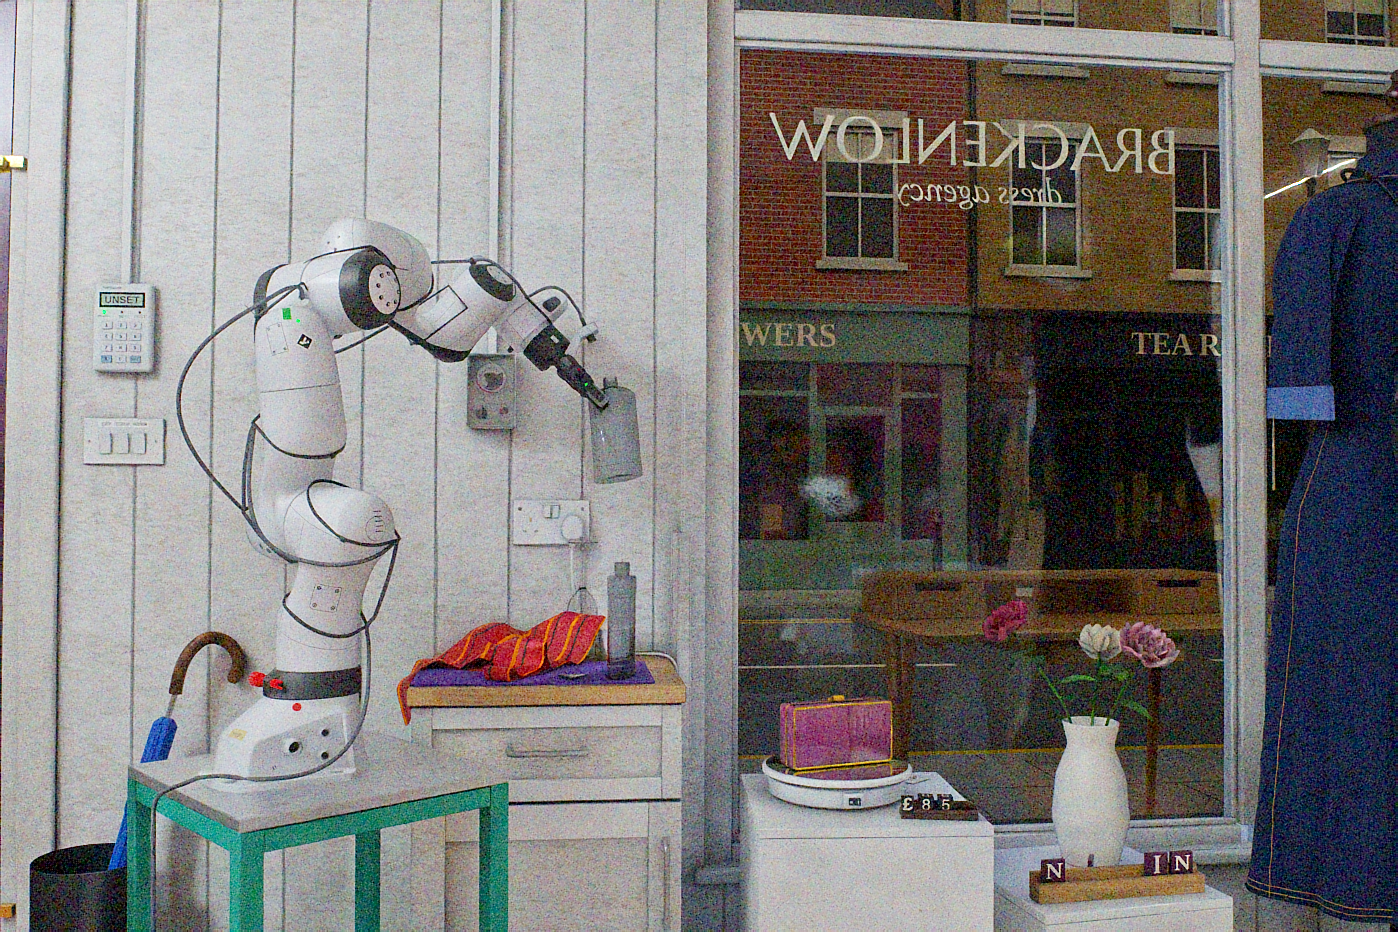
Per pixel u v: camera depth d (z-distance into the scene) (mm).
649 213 2344
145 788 1595
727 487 2383
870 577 3595
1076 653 3195
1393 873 1846
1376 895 1850
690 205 2354
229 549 2240
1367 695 1872
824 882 1795
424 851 1857
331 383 1604
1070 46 2488
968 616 3458
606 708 1894
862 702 1996
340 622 1605
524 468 2305
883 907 1798
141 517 2224
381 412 2278
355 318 1628
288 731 1551
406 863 2262
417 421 2285
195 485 2236
